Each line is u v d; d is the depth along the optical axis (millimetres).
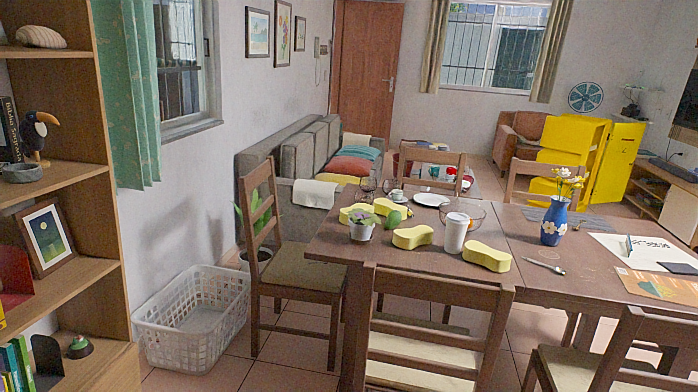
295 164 2978
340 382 1872
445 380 1429
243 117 2963
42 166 1238
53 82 1254
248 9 2765
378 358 1321
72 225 1415
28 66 1251
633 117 5349
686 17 4870
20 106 1301
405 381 1415
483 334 2435
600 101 5925
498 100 6156
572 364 1555
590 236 1943
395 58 5983
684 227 3714
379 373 1438
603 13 5585
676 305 1439
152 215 2063
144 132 1622
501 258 1545
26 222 1257
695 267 1720
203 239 2615
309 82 4533
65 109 1276
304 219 2903
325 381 2009
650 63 5477
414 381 1416
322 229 1796
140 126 1615
